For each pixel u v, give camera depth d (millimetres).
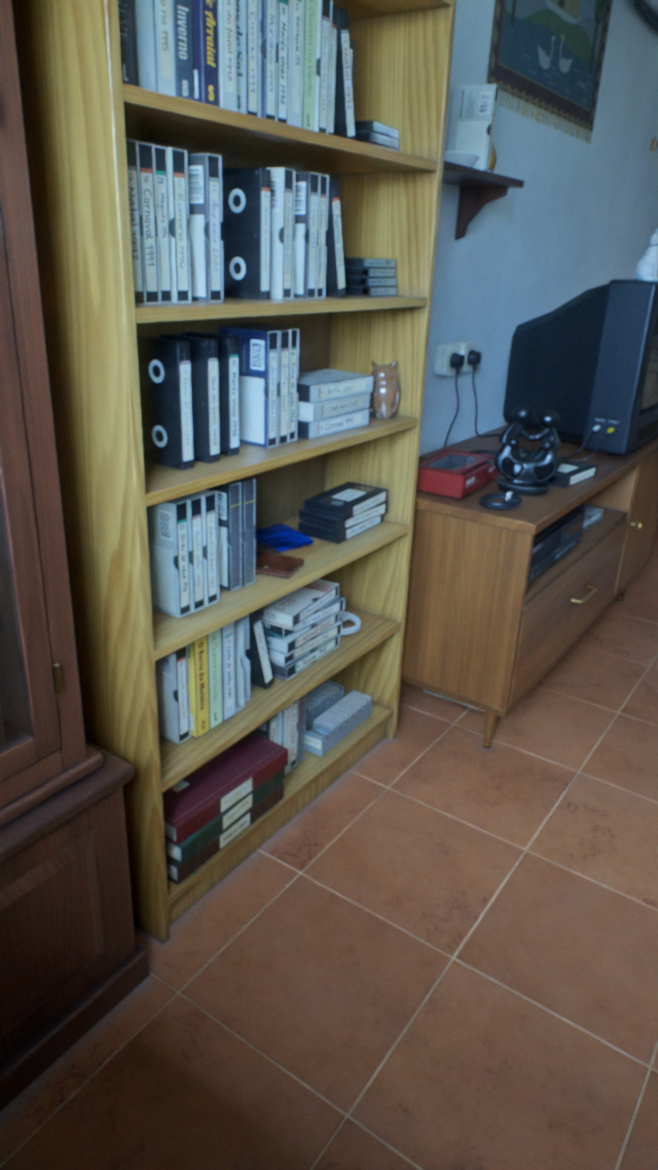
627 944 1396
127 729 1219
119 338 970
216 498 1252
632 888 1522
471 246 2193
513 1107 1119
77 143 913
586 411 2207
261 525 1674
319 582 1660
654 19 2804
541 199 2504
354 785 1784
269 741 1570
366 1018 1240
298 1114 1098
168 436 1176
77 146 915
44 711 1010
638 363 2083
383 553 1798
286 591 1399
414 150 1477
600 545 2142
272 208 1233
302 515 1644
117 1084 1127
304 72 1177
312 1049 1188
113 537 1096
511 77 2130
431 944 1379
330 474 1817
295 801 1661
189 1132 1070
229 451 1268
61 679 1026
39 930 1065
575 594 2051
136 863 1325
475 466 1831
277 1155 1047
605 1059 1192
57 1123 1074
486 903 1472
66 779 1068
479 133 1908
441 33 1387
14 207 813
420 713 2077
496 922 1431
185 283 1094
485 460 1884
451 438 2399
